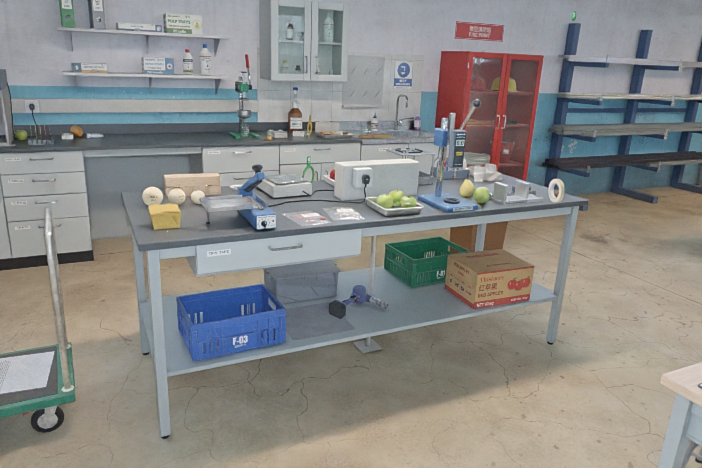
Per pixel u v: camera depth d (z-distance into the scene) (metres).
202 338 2.218
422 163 4.964
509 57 5.209
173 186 2.554
